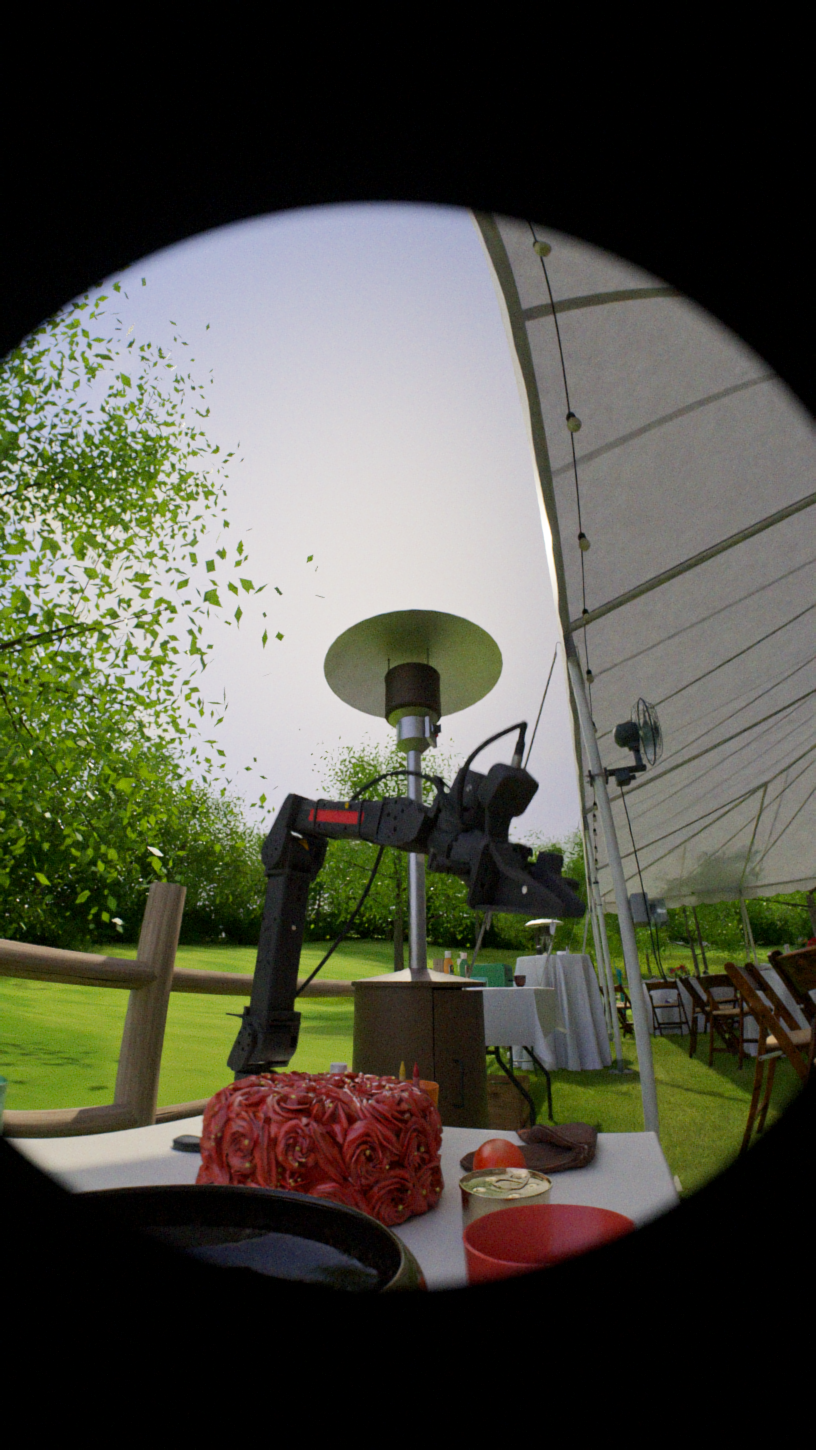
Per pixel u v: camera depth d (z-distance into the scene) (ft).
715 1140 5.492
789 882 27.852
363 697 7.818
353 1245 0.683
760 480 6.709
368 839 2.046
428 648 6.932
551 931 14.974
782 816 24.213
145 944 4.463
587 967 15.280
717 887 29.485
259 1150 1.076
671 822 22.055
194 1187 0.739
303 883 2.348
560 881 1.327
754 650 11.016
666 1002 20.905
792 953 3.600
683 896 30.293
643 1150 1.474
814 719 17.604
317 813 2.284
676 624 9.168
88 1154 1.294
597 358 4.676
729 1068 10.828
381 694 7.848
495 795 1.489
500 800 1.505
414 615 6.092
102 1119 3.478
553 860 1.414
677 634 9.450
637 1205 1.006
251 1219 0.749
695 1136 5.925
